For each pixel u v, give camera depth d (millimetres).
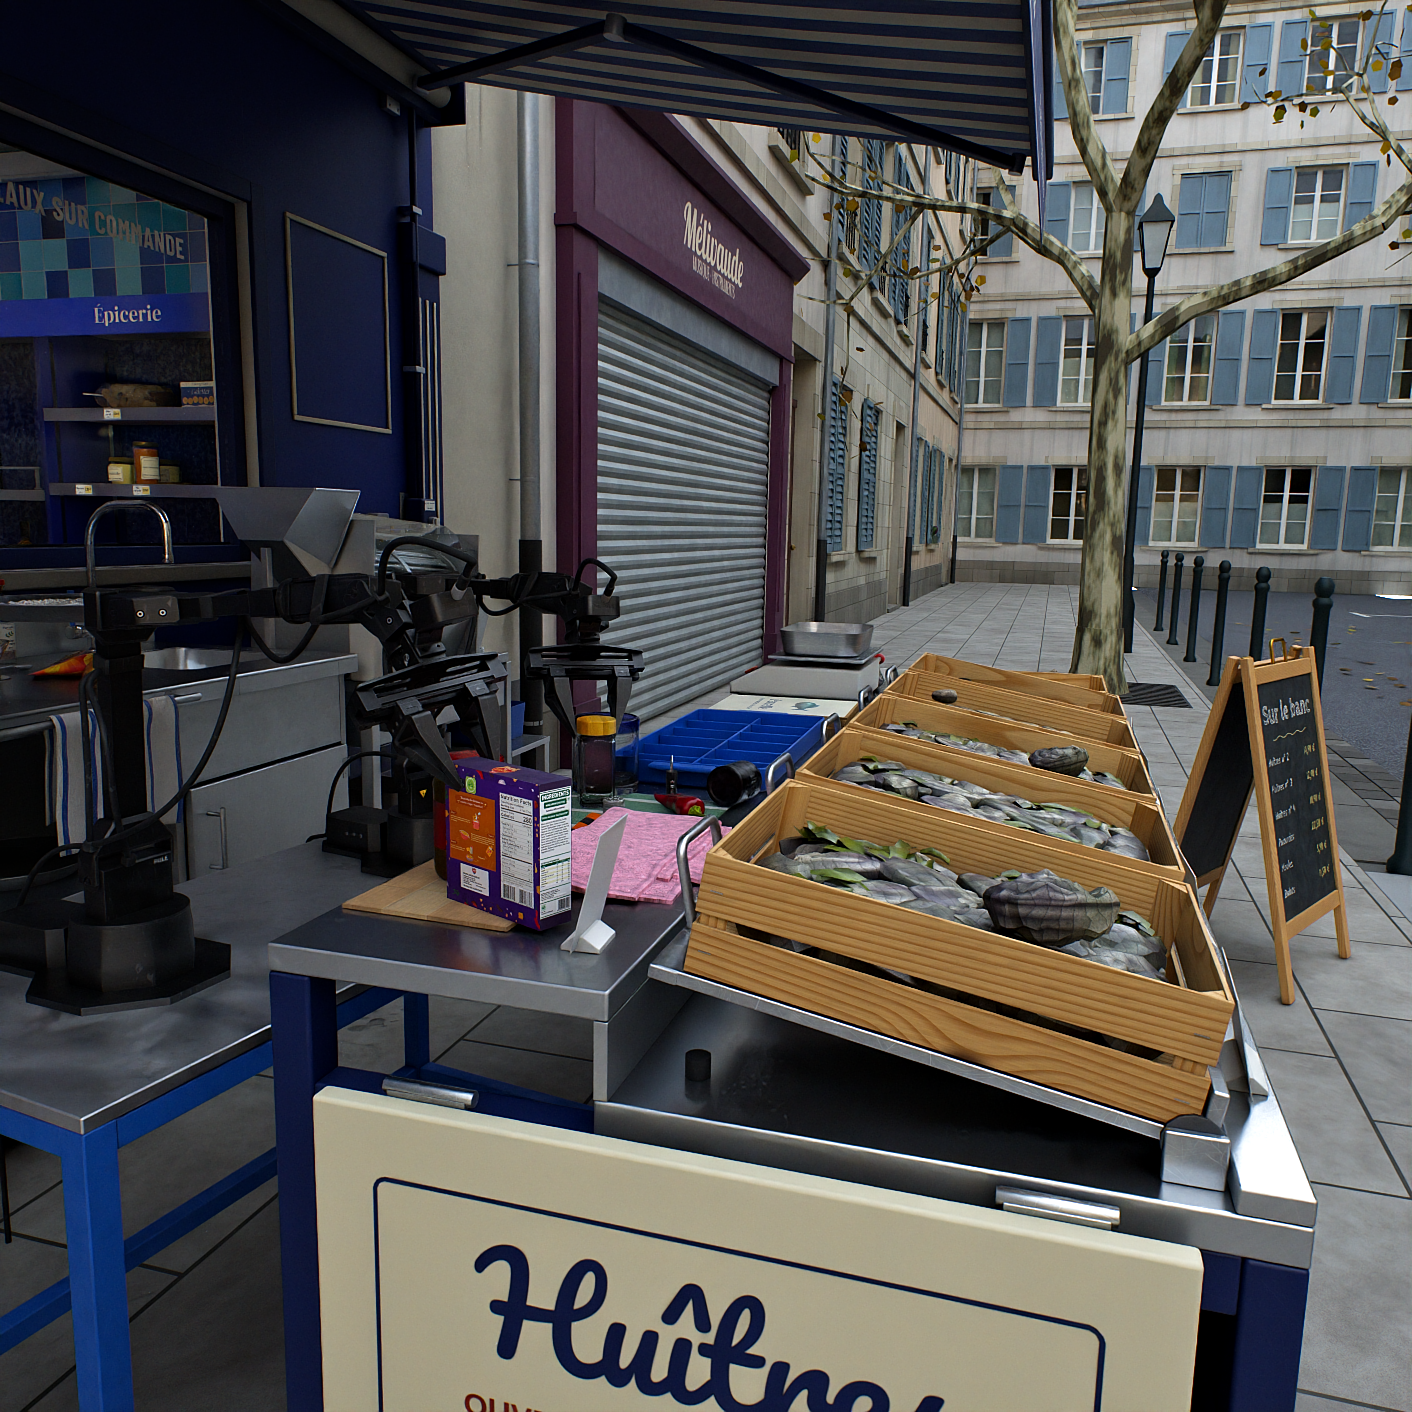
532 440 4901
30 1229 1954
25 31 2593
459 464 4572
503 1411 894
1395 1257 1956
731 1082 909
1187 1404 734
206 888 1617
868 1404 800
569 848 984
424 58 3869
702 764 1522
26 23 2595
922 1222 768
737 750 1661
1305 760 3231
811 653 2262
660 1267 833
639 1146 839
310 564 3056
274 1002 952
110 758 1183
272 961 947
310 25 3417
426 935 969
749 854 1002
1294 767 3165
